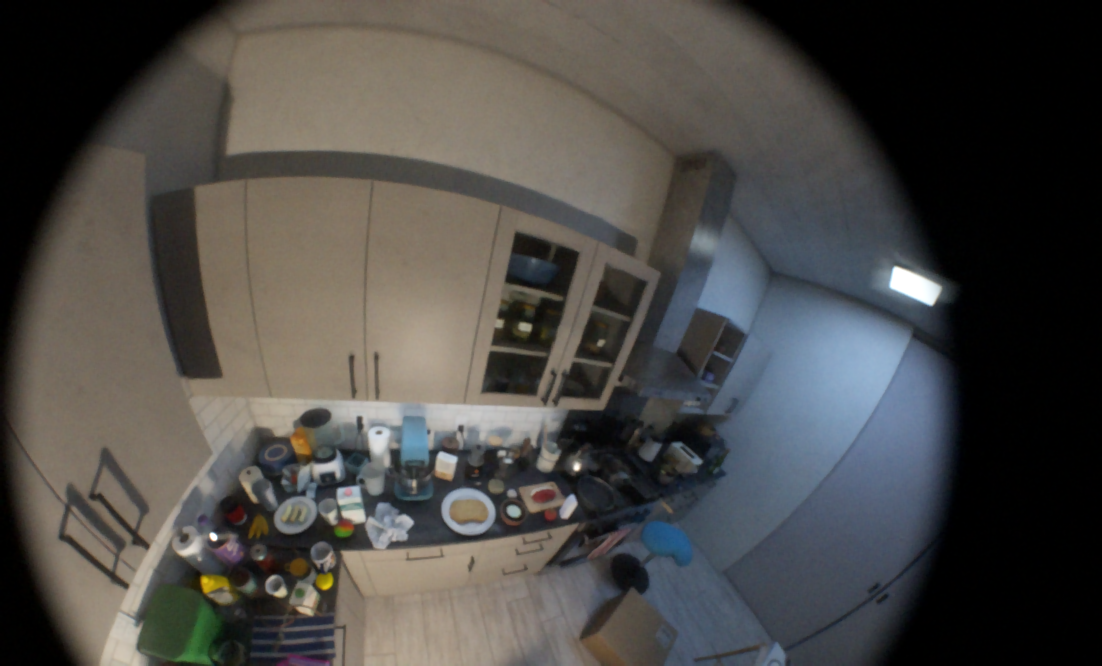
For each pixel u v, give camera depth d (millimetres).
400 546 916
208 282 466
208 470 697
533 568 1542
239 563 579
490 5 256
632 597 1360
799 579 1014
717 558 1794
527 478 1416
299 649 494
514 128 669
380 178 689
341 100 479
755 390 1637
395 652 1086
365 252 576
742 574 1543
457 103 580
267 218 445
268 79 332
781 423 1394
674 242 927
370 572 1051
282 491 970
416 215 556
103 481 154
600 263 744
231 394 662
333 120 517
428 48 423
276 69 318
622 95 536
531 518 1168
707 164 650
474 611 1403
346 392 788
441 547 1033
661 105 502
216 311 516
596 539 1296
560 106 628
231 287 501
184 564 481
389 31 347
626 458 1785
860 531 639
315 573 706
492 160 734
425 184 741
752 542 1493
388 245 582
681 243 892
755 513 1528
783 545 1246
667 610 1456
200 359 564
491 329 796
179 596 347
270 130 459
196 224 370
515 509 1152
